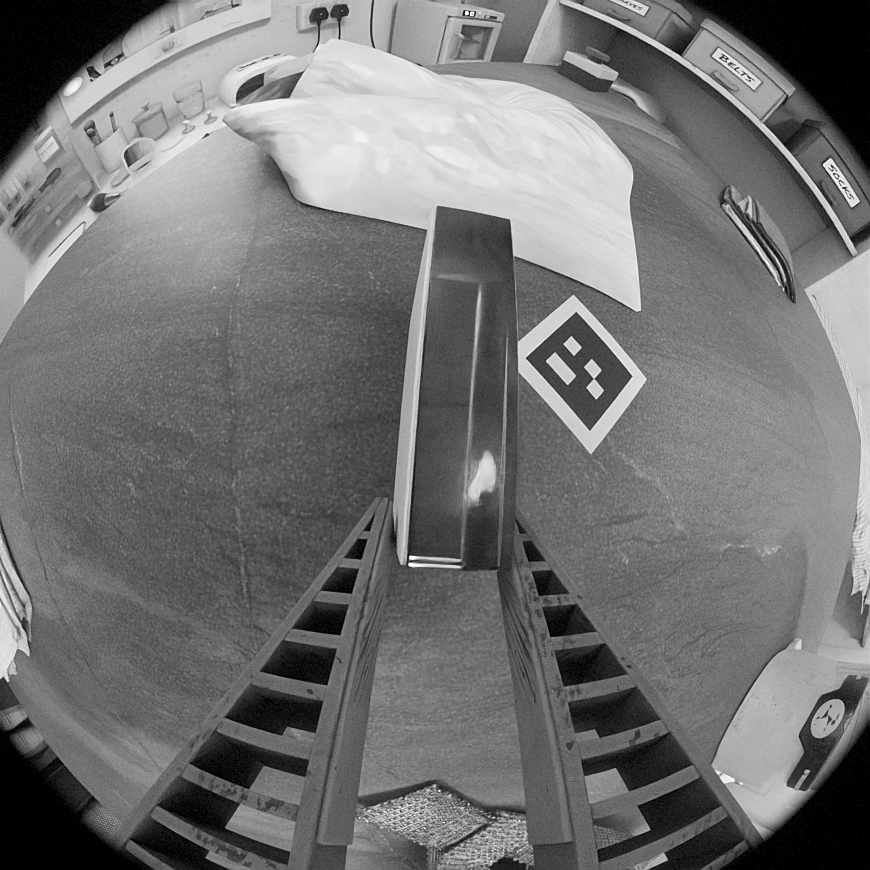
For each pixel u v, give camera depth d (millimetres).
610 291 181
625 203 207
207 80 322
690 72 279
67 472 118
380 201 167
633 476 165
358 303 159
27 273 251
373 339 156
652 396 176
